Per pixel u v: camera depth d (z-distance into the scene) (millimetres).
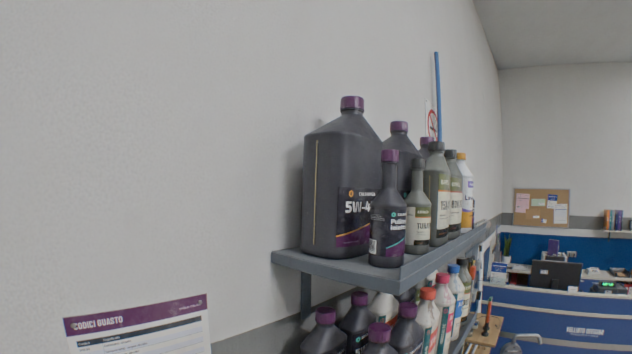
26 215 210
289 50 523
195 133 384
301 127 557
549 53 3238
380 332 419
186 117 371
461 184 701
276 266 512
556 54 3210
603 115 3078
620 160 2929
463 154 785
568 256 3373
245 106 451
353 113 522
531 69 3768
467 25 2082
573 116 3388
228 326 427
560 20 2435
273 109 499
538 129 3747
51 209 234
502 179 4062
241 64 439
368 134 498
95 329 264
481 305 2424
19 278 197
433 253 448
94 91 268
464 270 880
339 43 650
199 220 393
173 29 340
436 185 568
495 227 3382
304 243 482
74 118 252
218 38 400
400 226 407
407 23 994
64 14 219
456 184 671
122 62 291
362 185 478
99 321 269
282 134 518
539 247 3701
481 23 2921
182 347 358
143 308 318
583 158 3308
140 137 321
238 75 436
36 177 220
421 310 601
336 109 645
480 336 1778
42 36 203
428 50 1179
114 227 296
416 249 496
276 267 512
